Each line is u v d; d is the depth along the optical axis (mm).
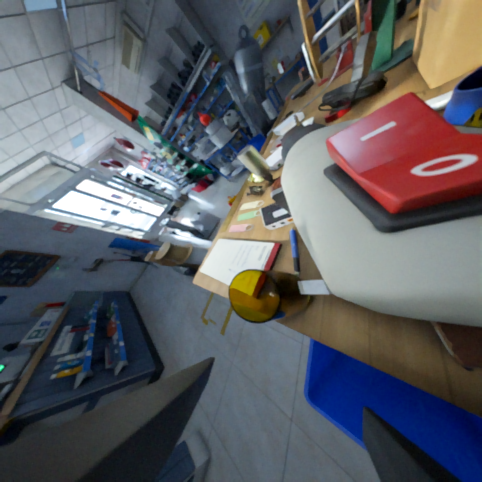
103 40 2522
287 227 271
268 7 2107
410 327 119
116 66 3087
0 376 1072
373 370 550
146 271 3411
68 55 2255
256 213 366
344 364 562
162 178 7181
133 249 3188
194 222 2338
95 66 2216
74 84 2593
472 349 89
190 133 4451
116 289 3188
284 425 662
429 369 104
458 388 94
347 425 333
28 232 2407
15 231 2320
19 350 2352
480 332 91
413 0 514
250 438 708
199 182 4442
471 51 201
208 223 2265
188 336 1360
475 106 128
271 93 3124
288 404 692
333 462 534
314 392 408
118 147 5702
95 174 3809
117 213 4093
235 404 825
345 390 434
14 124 2359
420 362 108
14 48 1745
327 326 153
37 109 2469
